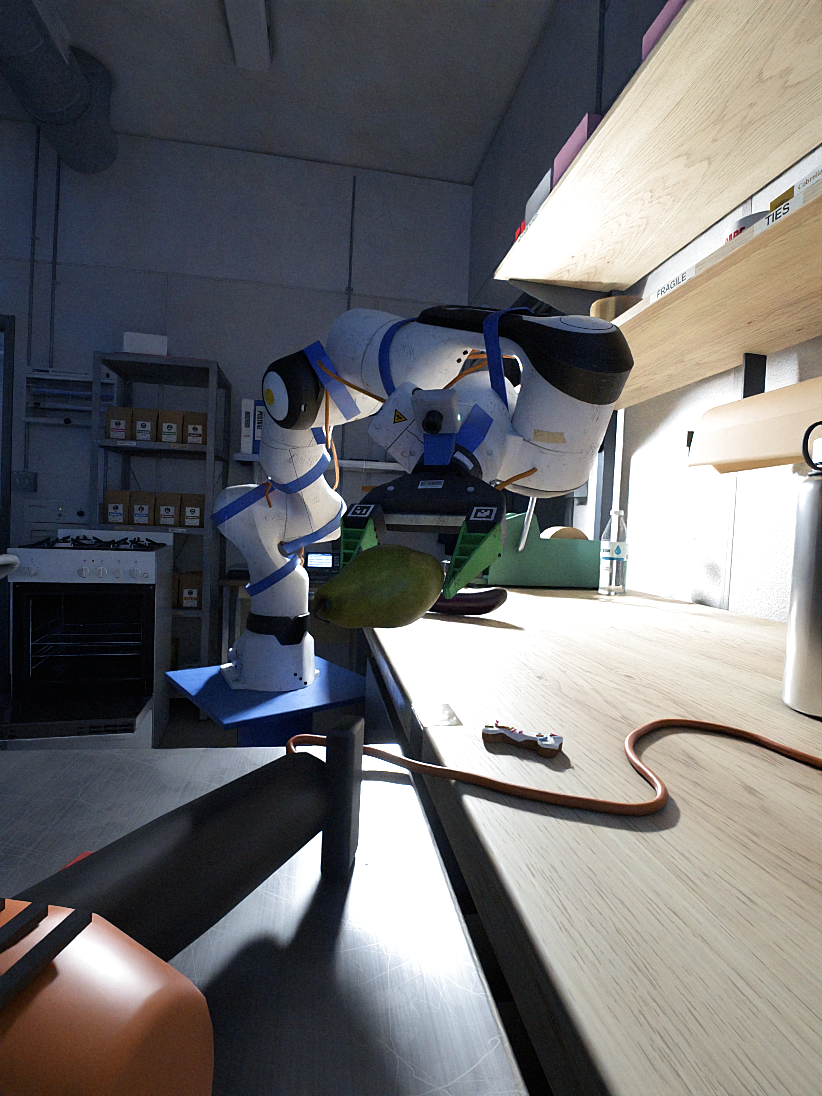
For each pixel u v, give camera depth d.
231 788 0.185
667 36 0.730
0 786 0.273
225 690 1.004
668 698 0.481
